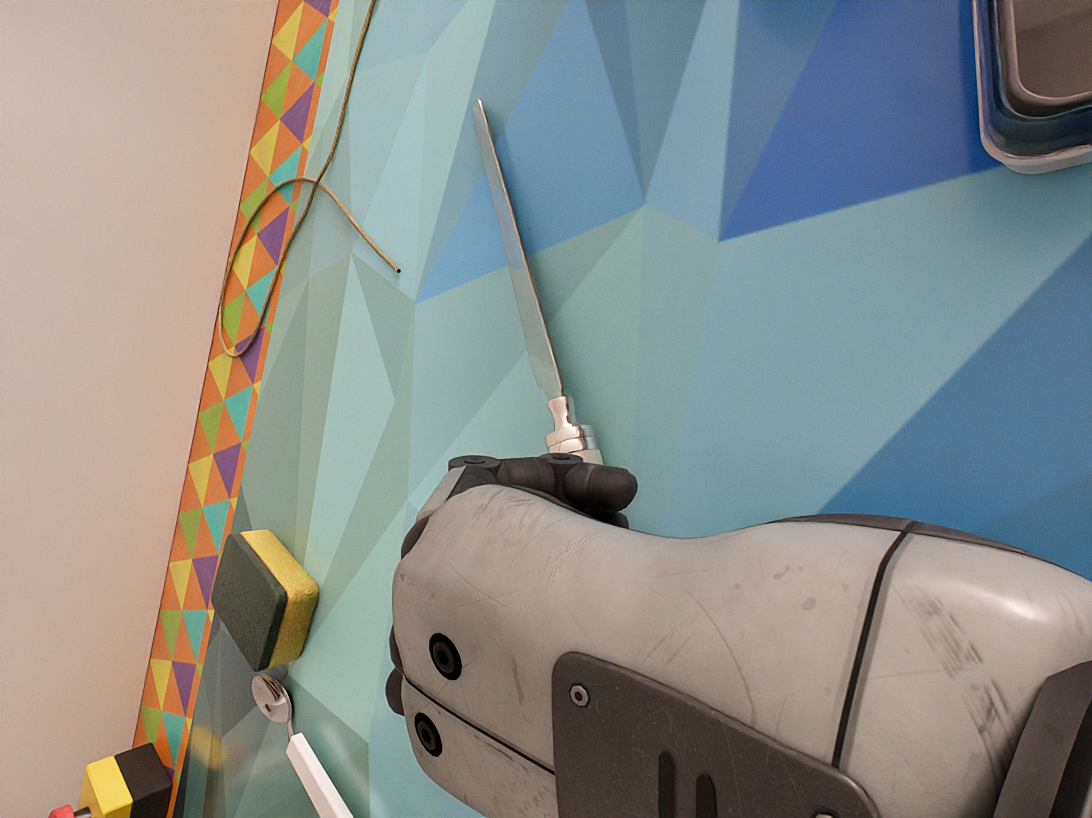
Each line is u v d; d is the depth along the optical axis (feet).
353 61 1.370
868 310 0.629
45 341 1.465
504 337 0.978
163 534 1.810
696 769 0.201
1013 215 0.556
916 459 0.588
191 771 1.590
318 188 1.441
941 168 0.598
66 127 1.398
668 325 0.782
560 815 0.254
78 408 1.554
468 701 0.287
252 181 1.708
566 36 0.952
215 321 1.782
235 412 1.633
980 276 0.568
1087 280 0.518
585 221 0.890
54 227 1.425
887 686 0.175
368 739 1.110
